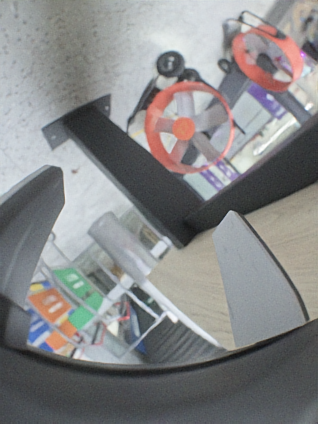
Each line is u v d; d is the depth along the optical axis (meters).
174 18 0.429
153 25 0.436
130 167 0.664
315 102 2.291
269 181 0.256
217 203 0.418
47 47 0.255
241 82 1.401
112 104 0.832
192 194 0.698
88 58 0.441
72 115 0.659
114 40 0.426
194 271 0.359
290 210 0.209
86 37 0.328
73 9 0.164
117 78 0.673
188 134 0.951
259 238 0.059
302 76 4.286
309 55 2.033
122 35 0.420
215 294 0.218
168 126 1.091
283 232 0.190
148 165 0.688
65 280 0.905
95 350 2.213
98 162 0.654
